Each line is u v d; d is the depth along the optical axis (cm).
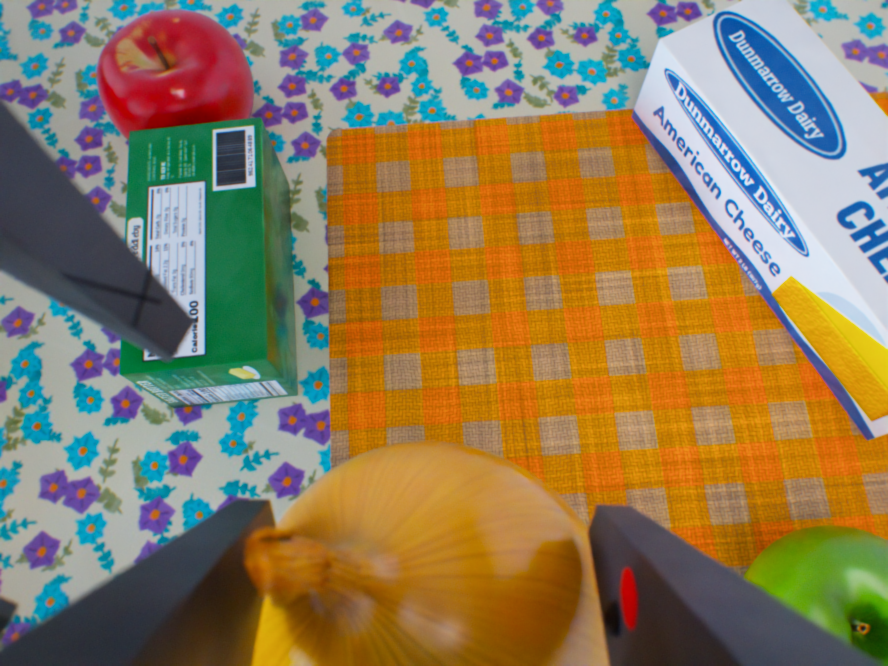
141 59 37.9
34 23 47.1
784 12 37.2
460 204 41.7
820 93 35.6
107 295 10.0
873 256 32.8
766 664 7.5
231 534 11.7
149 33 38.3
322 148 43.4
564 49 45.0
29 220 8.8
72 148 44.0
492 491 14.2
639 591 11.1
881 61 44.0
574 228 41.0
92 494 37.3
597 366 38.4
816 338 36.5
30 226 8.8
